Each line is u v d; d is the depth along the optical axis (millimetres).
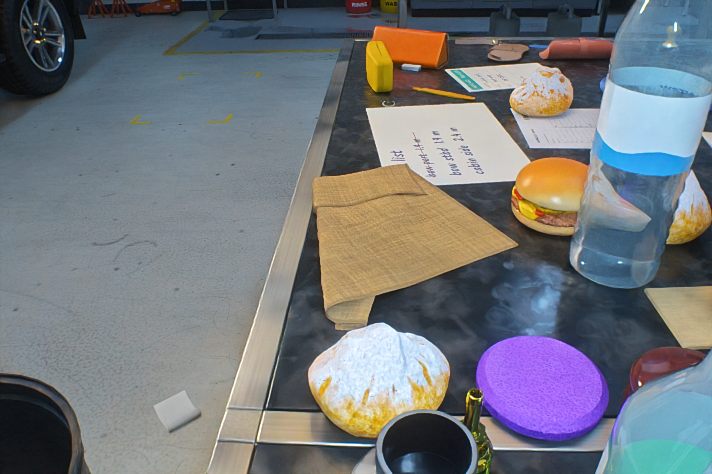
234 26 5352
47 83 3635
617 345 470
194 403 1468
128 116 3324
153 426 1406
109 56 4558
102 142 2995
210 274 1953
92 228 2237
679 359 390
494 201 684
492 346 455
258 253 2055
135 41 4977
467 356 465
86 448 1352
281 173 2609
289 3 6035
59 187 2556
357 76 1130
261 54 4430
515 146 820
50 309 1809
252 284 1899
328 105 989
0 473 999
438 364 409
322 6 6032
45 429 941
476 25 5120
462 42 1326
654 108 434
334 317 508
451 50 1285
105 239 2164
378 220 641
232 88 3712
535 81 909
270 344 484
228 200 2402
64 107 3510
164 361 1601
